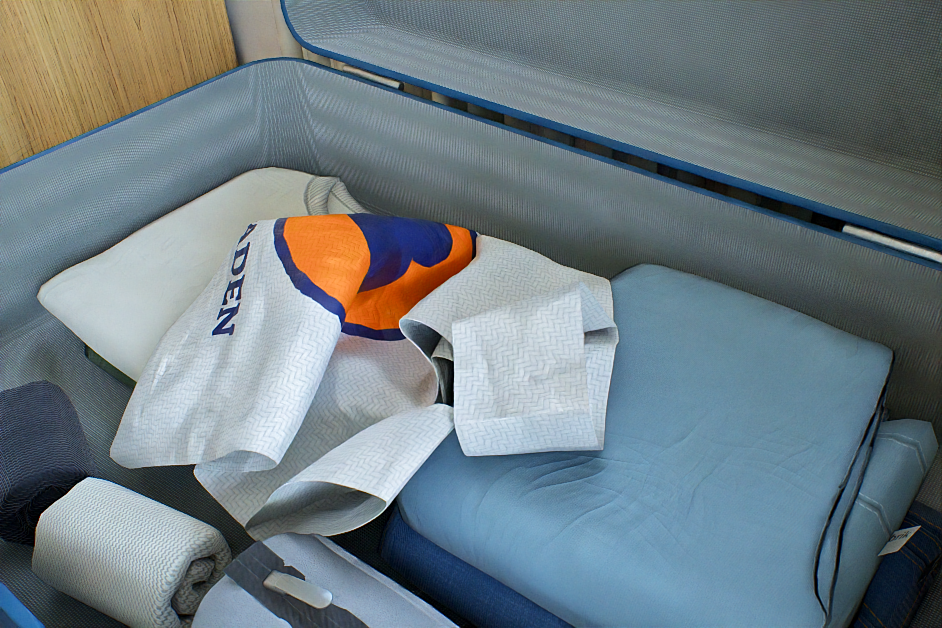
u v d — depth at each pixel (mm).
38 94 1107
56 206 663
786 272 545
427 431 407
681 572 377
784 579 374
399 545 457
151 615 436
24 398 535
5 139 1096
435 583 445
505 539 404
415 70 704
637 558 382
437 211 725
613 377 473
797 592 369
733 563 381
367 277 496
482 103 654
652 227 594
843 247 514
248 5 1256
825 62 581
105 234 700
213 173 757
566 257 657
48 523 463
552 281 523
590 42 682
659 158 578
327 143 777
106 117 1184
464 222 710
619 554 384
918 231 496
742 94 621
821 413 445
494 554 409
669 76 651
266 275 491
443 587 442
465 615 436
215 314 513
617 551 385
